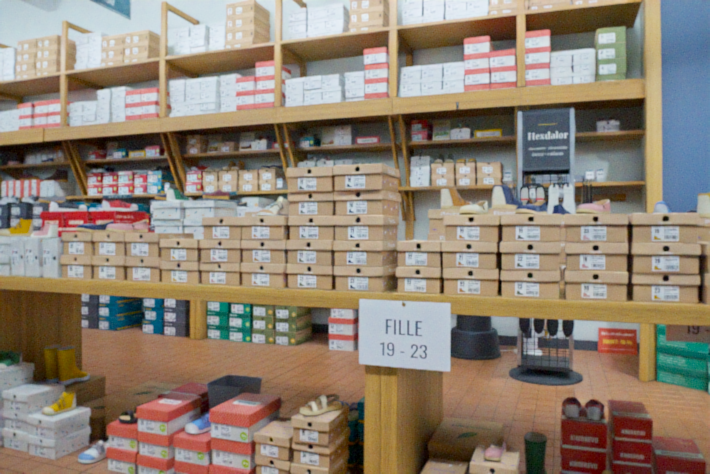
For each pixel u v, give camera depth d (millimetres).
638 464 1957
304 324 5091
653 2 3945
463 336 4449
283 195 5743
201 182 5760
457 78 4612
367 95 4871
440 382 2442
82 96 6684
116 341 5071
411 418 1974
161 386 2878
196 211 2690
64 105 6020
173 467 2212
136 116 5749
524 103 4349
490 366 4186
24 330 2873
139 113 5732
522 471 2320
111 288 2202
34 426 2437
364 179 1858
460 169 4832
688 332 2177
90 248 2301
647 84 3962
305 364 4242
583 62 4323
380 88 4832
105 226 2438
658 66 3937
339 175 1889
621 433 1980
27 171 7002
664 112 3964
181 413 2261
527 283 1686
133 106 5753
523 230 1688
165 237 2212
